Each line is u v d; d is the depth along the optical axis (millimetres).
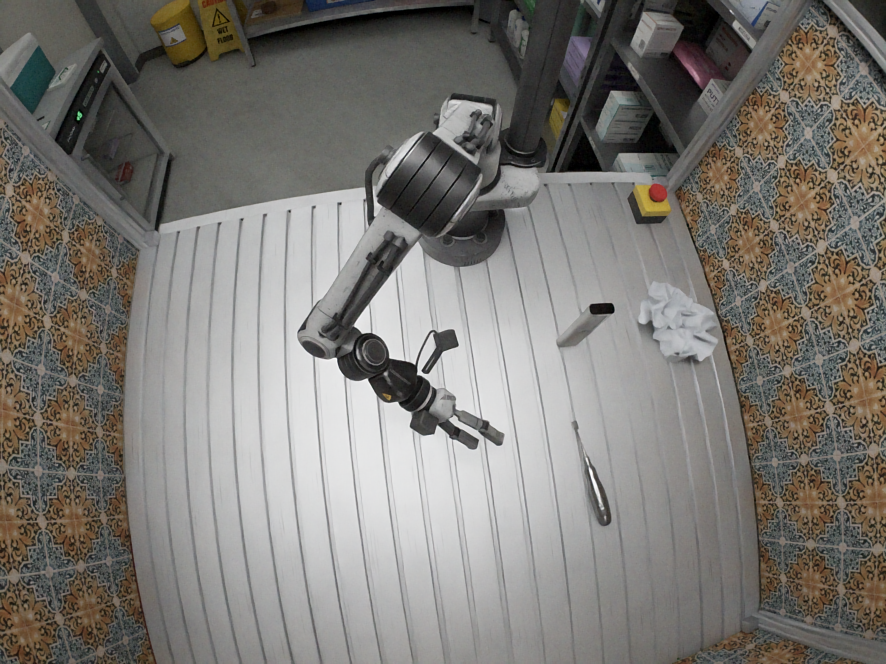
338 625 584
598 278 800
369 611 596
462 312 778
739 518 649
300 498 653
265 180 1884
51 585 357
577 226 831
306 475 666
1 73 708
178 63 2175
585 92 1319
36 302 464
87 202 594
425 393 493
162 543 606
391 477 672
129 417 677
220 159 1930
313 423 695
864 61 290
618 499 665
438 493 665
